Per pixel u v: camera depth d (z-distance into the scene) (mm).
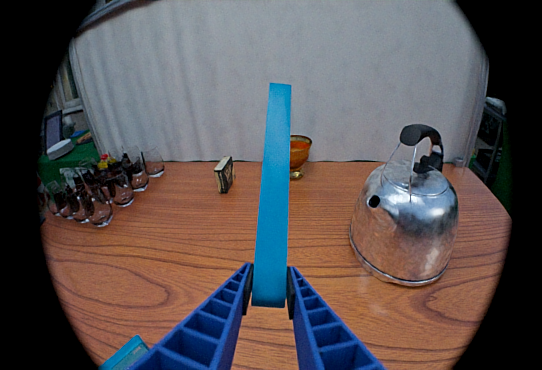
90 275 511
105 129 1044
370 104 797
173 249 580
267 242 120
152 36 799
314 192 746
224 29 753
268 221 125
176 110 932
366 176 802
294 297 91
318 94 806
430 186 395
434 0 591
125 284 490
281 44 749
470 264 447
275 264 115
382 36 682
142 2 738
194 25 760
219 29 754
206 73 839
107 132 1050
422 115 775
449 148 811
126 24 780
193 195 793
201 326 64
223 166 758
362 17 665
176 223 669
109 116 997
